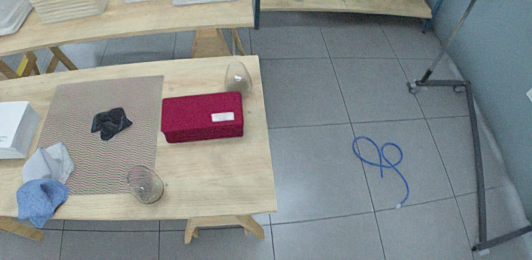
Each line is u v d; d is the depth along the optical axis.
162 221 1.491
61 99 0.961
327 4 2.231
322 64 2.162
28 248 1.317
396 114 1.951
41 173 0.756
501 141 1.811
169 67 1.060
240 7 1.275
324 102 1.970
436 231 1.512
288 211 1.562
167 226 1.479
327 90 2.028
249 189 0.827
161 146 0.885
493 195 1.637
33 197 0.711
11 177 0.783
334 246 1.466
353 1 2.287
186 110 0.866
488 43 1.857
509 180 1.700
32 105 0.942
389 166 1.713
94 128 0.889
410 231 1.514
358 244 1.474
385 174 1.702
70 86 0.995
